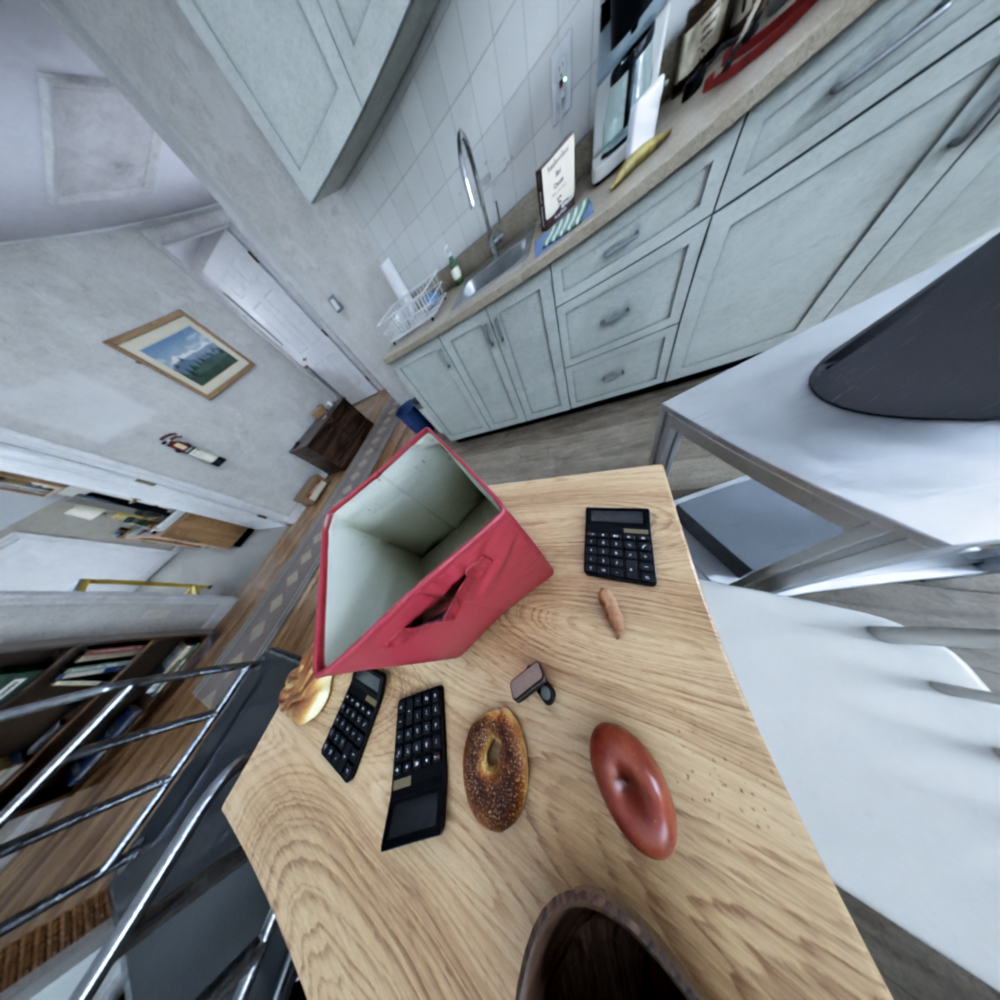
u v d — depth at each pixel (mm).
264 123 1087
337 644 269
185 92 1320
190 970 845
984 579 721
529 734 344
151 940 939
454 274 1444
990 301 313
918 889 376
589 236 921
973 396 334
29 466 2185
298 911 389
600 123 1016
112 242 2308
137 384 2240
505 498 594
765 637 489
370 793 407
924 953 579
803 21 732
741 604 520
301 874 407
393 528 506
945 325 331
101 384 2127
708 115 773
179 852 609
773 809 255
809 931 234
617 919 222
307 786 464
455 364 1427
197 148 1434
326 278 1718
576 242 920
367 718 459
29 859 1846
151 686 2062
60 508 3835
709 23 914
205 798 631
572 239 915
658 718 300
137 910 580
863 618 465
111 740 1076
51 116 1601
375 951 334
